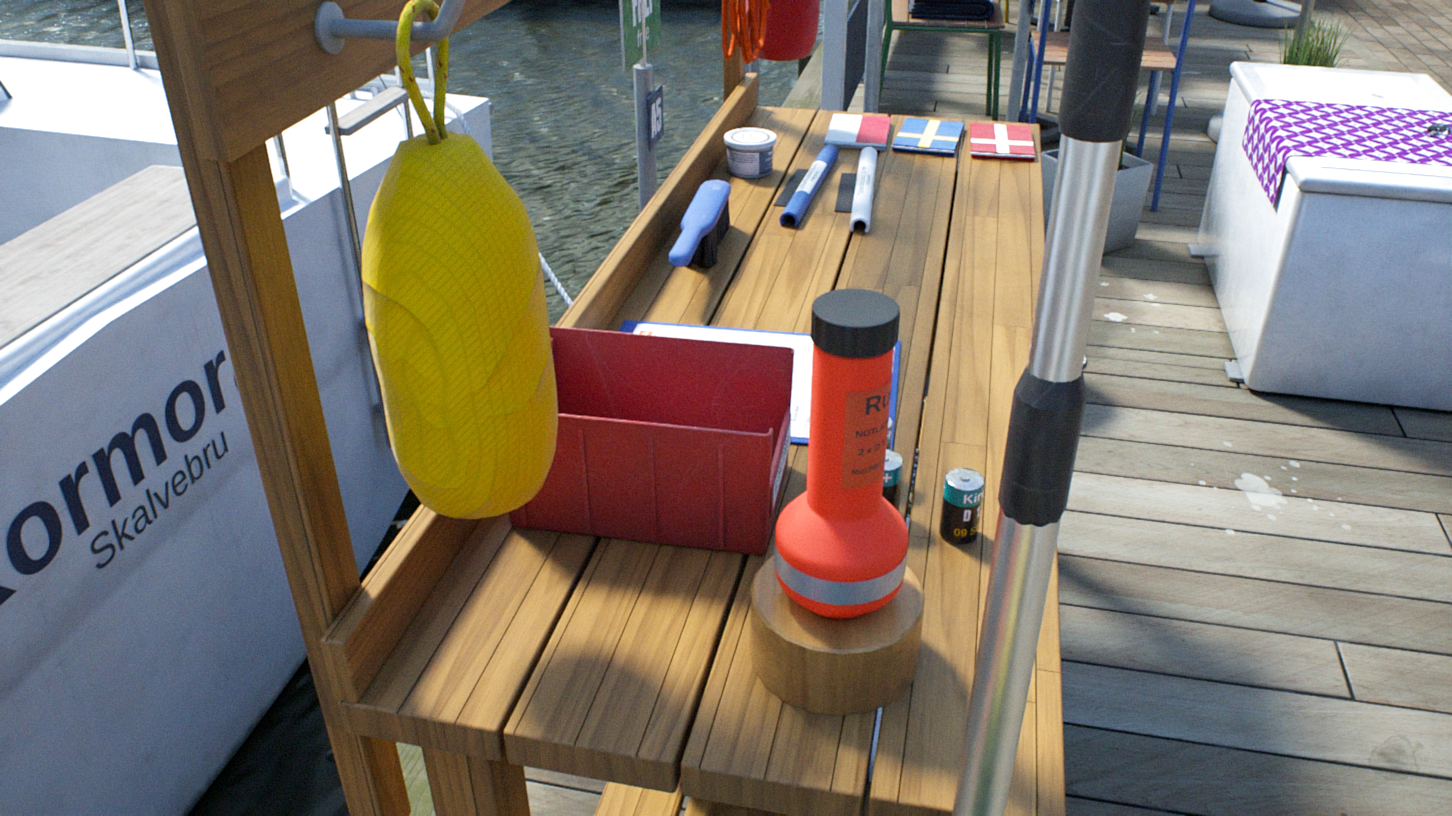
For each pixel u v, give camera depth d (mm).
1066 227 489
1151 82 3916
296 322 734
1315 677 1912
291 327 729
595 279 1309
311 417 764
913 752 789
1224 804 1691
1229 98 3217
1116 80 451
